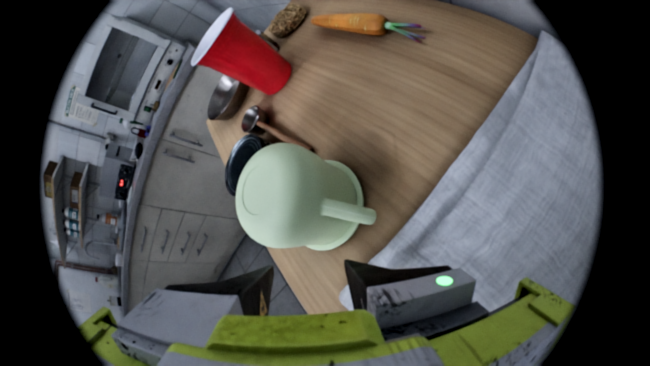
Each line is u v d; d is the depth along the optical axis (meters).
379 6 0.235
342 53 0.255
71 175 0.847
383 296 0.062
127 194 0.957
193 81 0.736
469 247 0.132
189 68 0.662
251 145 0.276
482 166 0.134
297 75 0.300
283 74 0.297
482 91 0.149
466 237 0.134
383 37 0.222
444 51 0.174
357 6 0.260
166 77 0.797
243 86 0.363
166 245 1.145
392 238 0.178
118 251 0.989
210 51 0.209
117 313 1.197
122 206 1.014
